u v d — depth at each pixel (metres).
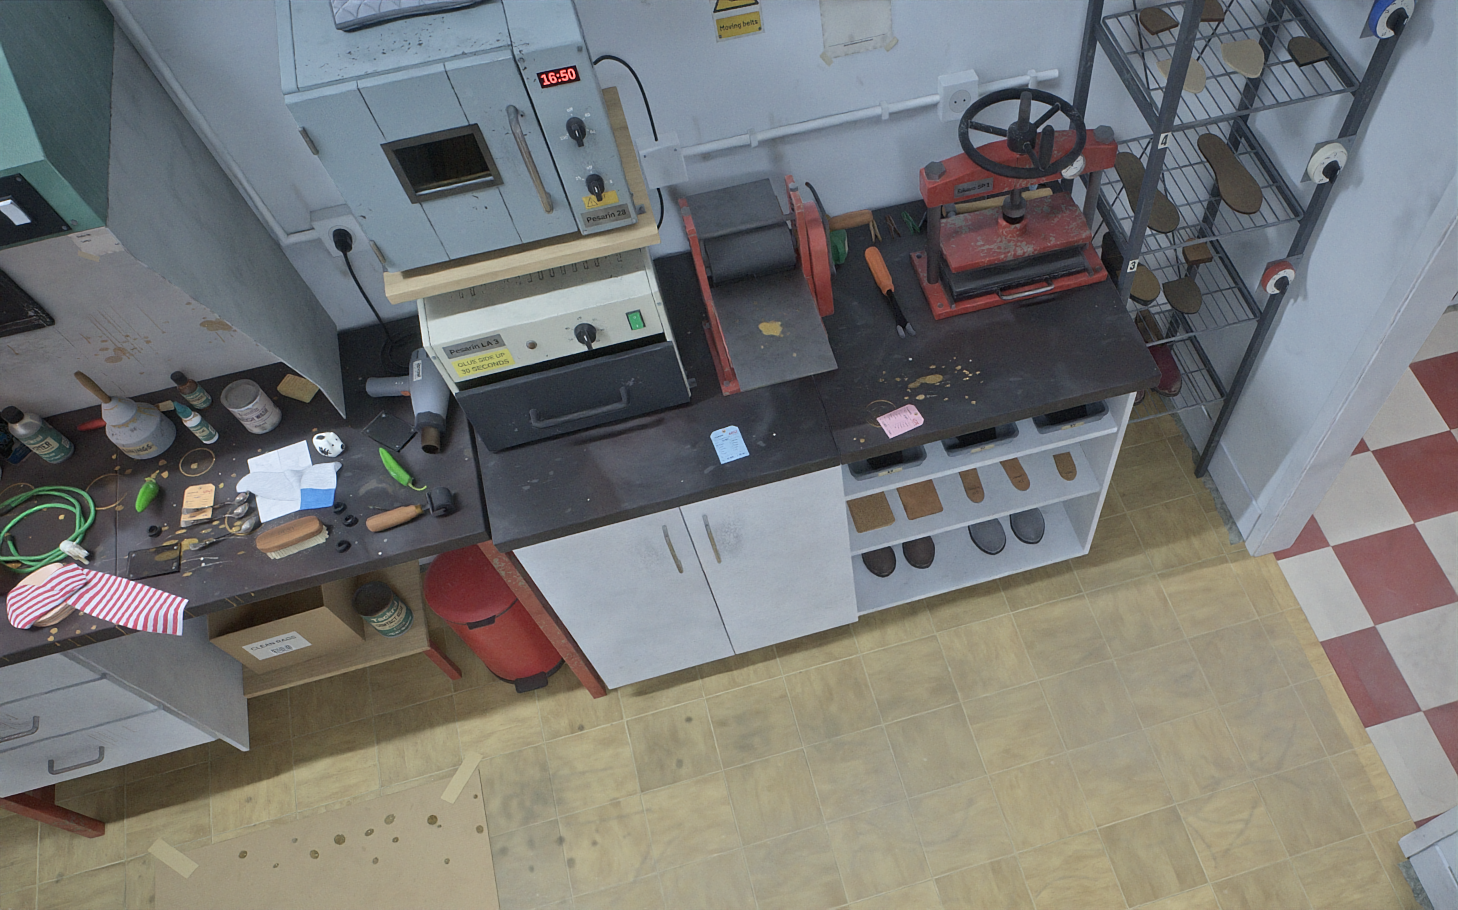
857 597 2.776
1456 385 3.205
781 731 2.750
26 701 2.048
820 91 2.005
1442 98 1.786
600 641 2.451
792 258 1.879
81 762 2.308
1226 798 2.665
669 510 2.066
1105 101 2.224
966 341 2.121
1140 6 2.042
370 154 1.471
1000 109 2.165
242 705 2.544
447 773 2.710
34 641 1.858
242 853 2.620
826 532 2.317
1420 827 2.511
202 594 1.894
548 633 2.417
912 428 2.030
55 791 2.698
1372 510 3.019
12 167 1.253
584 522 1.957
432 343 1.742
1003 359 2.101
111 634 1.887
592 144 1.560
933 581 2.794
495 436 1.965
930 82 2.058
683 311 2.161
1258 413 2.706
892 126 2.125
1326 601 2.897
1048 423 2.330
